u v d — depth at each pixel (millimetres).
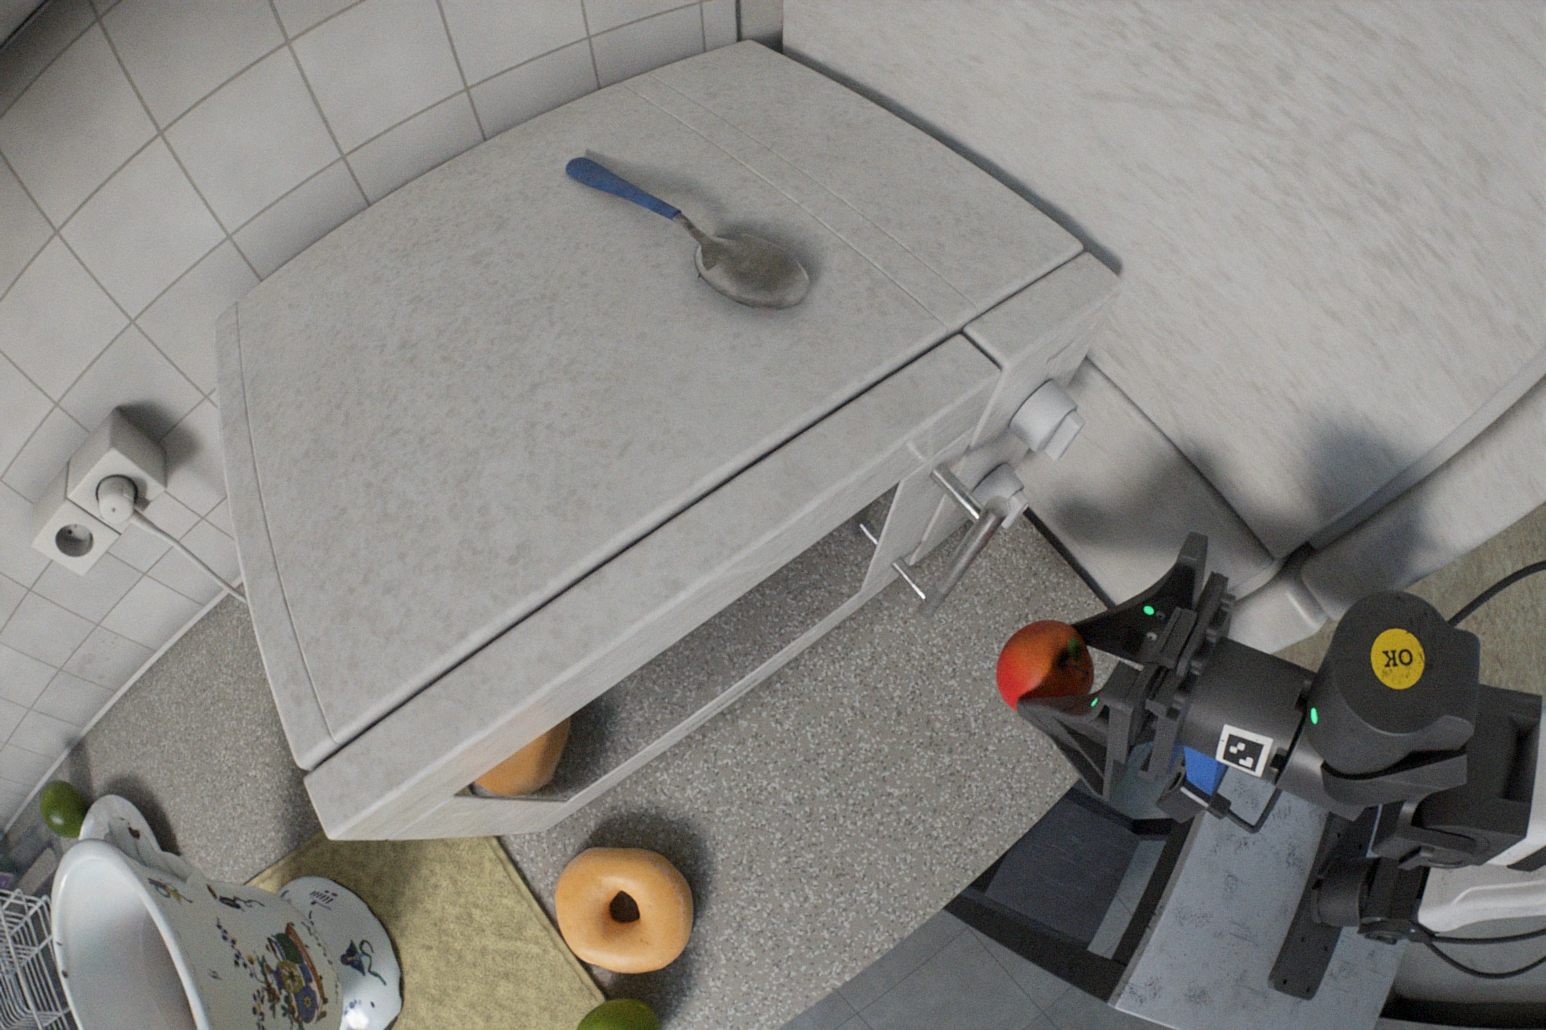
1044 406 325
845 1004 1054
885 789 437
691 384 261
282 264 346
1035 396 327
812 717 462
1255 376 277
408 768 195
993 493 413
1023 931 558
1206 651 237
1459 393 164
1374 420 218
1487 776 121
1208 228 254
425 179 343
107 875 191
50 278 196
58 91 125
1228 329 278
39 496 265
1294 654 1335
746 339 271
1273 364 262
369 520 236
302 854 394
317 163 312
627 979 374
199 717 443
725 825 428
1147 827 955
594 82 408
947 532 486
